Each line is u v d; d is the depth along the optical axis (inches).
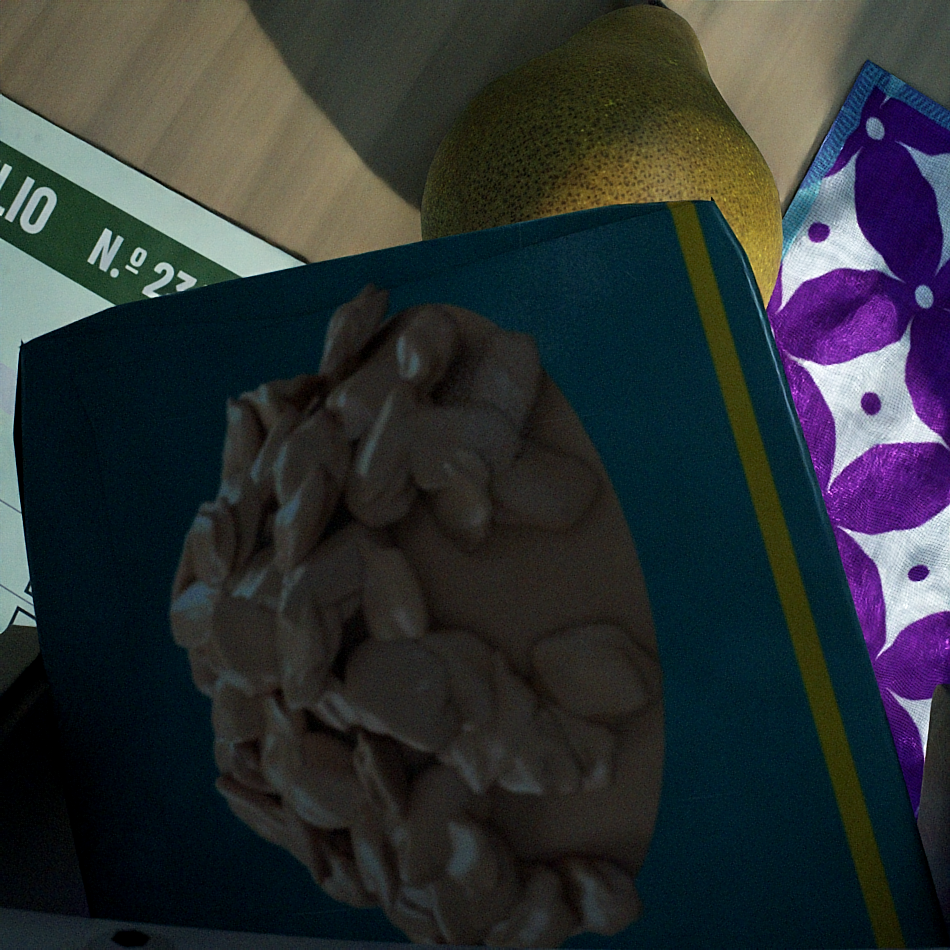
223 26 15.06
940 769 5.50
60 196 14.64
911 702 15.33
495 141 12.74
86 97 14.80
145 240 14.72
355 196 15.09
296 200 15.01
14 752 4.27
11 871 4.16
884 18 16.02
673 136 12.70
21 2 14.79
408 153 15.20
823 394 15.50
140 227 14.73
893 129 15.87
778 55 15.82
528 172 12.49
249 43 15.08
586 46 13.51
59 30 14.82
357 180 15.11
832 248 15.66
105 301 14.61
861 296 15.65
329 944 2.80
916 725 15.31
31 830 4.41
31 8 14.80
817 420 15.47
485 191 12.68
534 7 15.52
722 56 15.74
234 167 14.95
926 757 5.69
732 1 15.81
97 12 14.89
